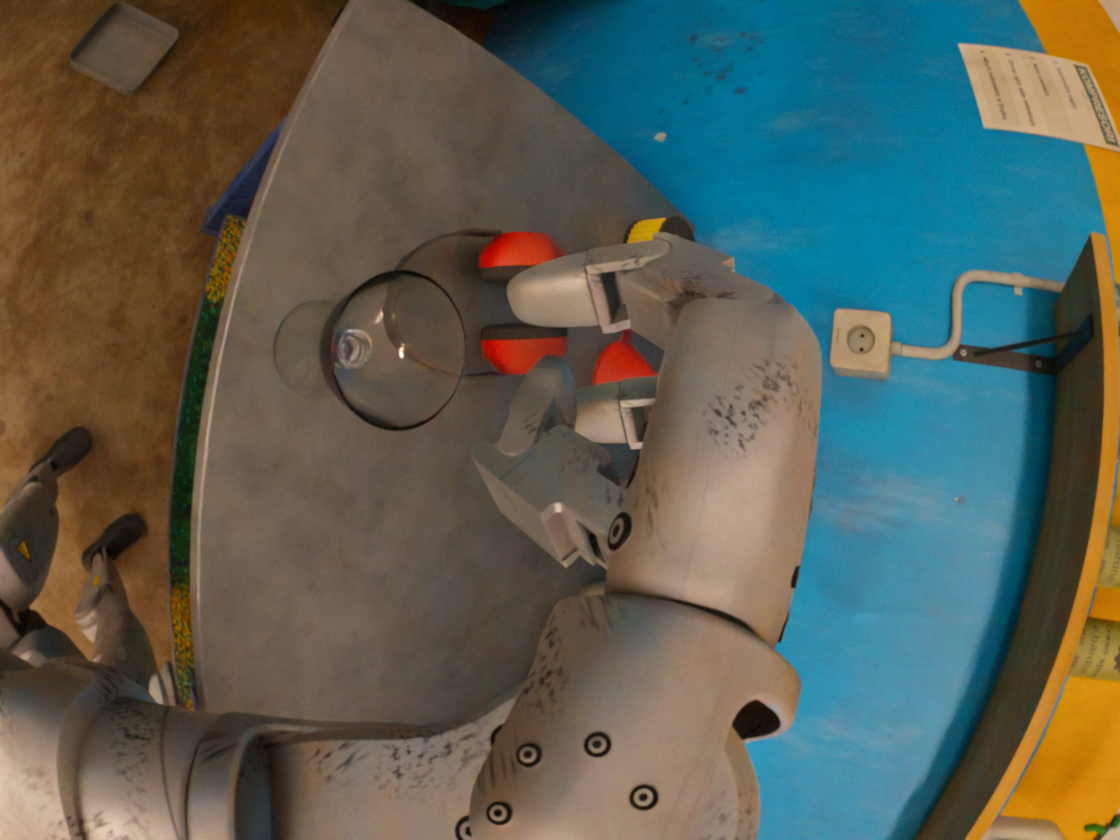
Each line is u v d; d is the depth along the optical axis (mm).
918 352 547
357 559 426
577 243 590
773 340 105
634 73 939
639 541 96
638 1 959
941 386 539
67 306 681
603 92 991
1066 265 405
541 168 527
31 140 476
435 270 449
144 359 858
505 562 572
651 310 146
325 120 334
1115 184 316
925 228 558
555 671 79
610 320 170
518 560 588
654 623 79
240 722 77
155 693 269
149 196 783
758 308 113
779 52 716
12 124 409
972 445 503
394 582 459
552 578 641
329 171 350
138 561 876
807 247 681
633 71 941
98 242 711
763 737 92
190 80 760
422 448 467
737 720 105
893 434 579
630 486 107
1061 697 340
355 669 430
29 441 639
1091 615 340
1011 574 441
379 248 401
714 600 85
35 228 566
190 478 836
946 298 538
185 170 835
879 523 577
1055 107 370
